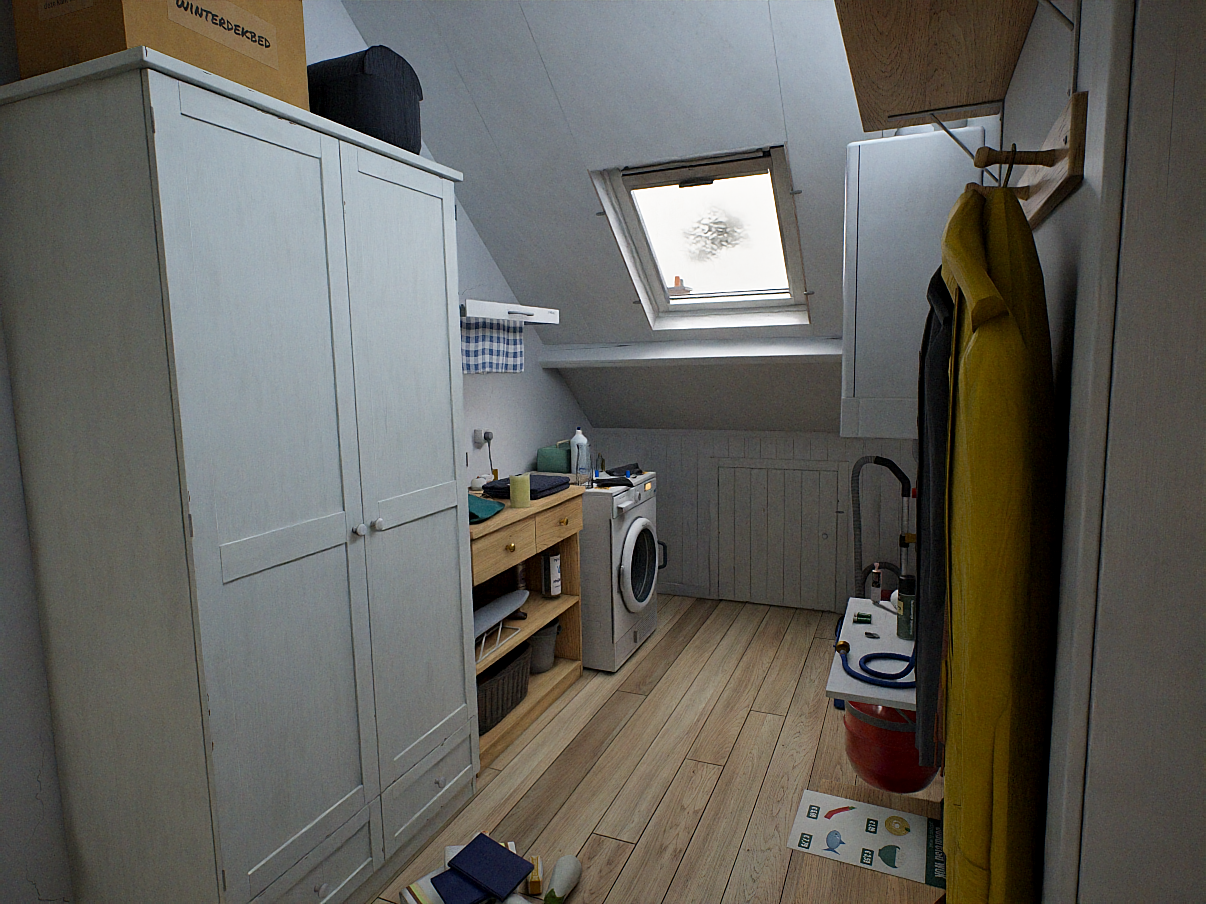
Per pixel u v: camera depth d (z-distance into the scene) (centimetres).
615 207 303.9
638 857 209.4
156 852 158.1
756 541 416.1
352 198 178.7
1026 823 66.3
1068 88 70.4
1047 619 64.2
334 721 179.3
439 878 187.7
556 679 309.6
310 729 172.1
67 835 171.2
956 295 74.3
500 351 280.6
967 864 68.8
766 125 247.1
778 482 406.9
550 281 341.7
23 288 152.4
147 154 133.1
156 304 136.9
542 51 243.3
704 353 347.1
